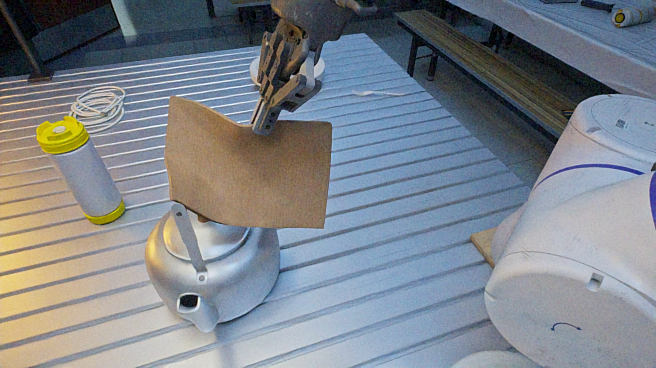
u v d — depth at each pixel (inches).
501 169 33.01
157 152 34.33
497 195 30.58
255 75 42.33
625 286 11.42
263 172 18.24
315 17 13.07
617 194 12.91
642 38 66.51
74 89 42.75
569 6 79.25
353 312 22.88
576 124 18.25
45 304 23.08
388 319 22.61
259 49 51.35
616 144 16.48
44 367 20.79
